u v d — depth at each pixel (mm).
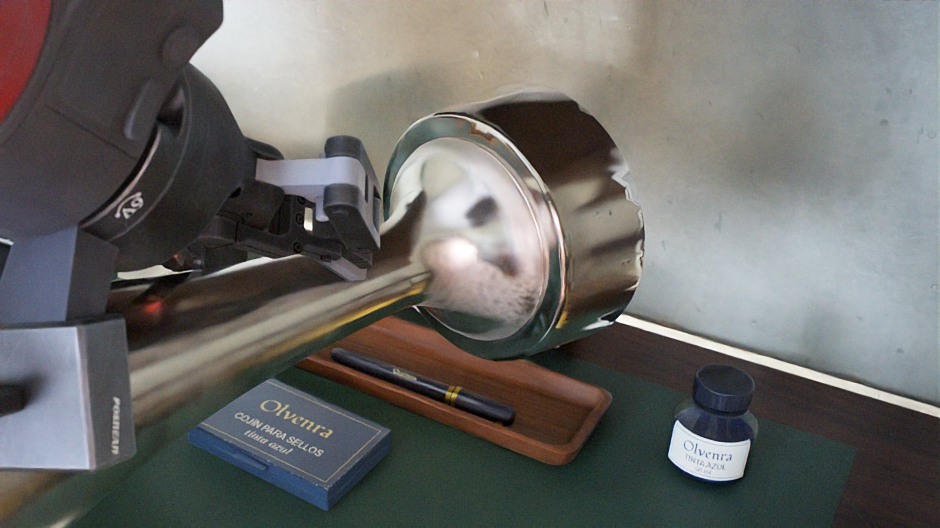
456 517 638
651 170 783
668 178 778
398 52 862
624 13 747
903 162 685
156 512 647
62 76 266
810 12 680
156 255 344
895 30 657
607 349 787
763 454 683
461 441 699
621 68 764
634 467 674
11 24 248
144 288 417
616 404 730
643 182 790
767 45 703
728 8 707
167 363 400
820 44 684
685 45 732
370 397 742
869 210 709
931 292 708
